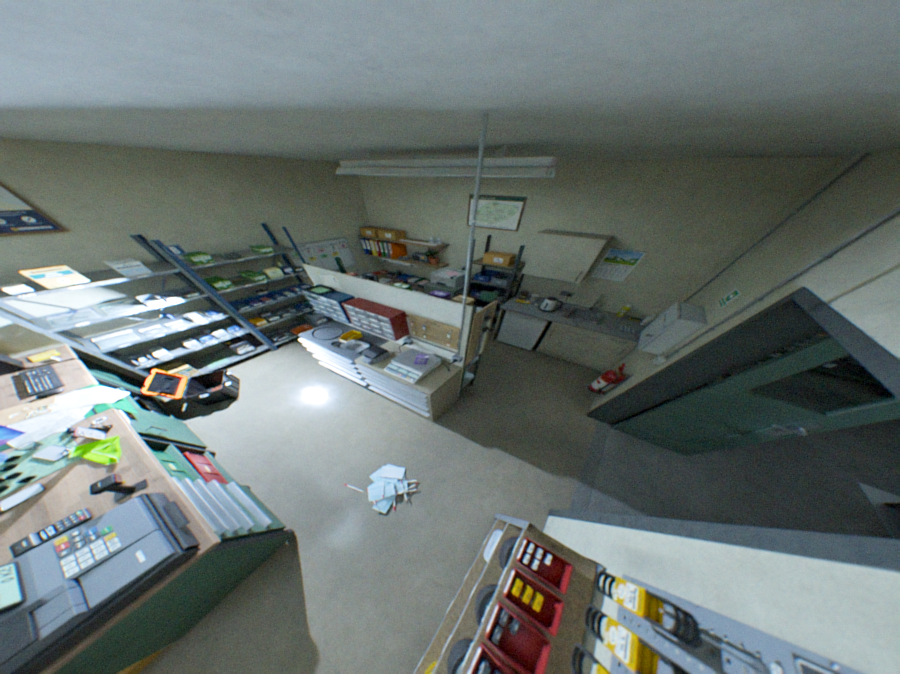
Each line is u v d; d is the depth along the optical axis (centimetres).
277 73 44.9
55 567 78.6
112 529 88.7
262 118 79.8
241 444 204.1
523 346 321.7
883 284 70.3
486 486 179.9
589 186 201.3
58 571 77.9
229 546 106.1
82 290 193.2
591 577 91.0
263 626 121.8
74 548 83.0
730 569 58.0
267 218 259.3
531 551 94.7
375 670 111.5
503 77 44.3
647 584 71.0
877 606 38.4
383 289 158.3
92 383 165.5
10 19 30.8
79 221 174.7
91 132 115.5
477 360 224.9
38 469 116.7
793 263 112.5
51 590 74.1
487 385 269.2
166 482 113.2
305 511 164.1
